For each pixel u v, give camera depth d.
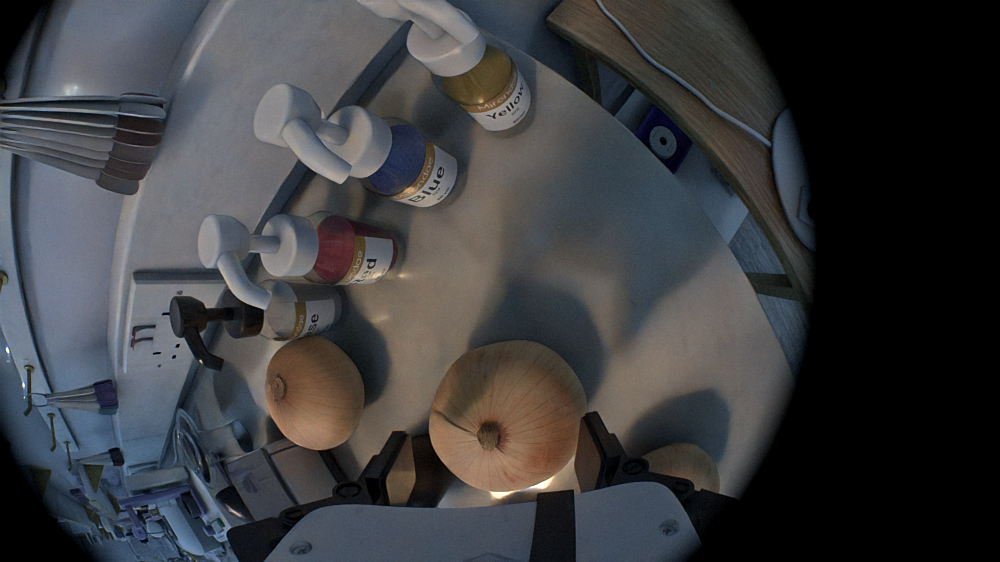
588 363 0.168
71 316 0.218
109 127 0.110
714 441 0.103
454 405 0.160
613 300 0.162
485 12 0.282
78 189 0.159
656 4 0.214
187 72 0.129
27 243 0.141
